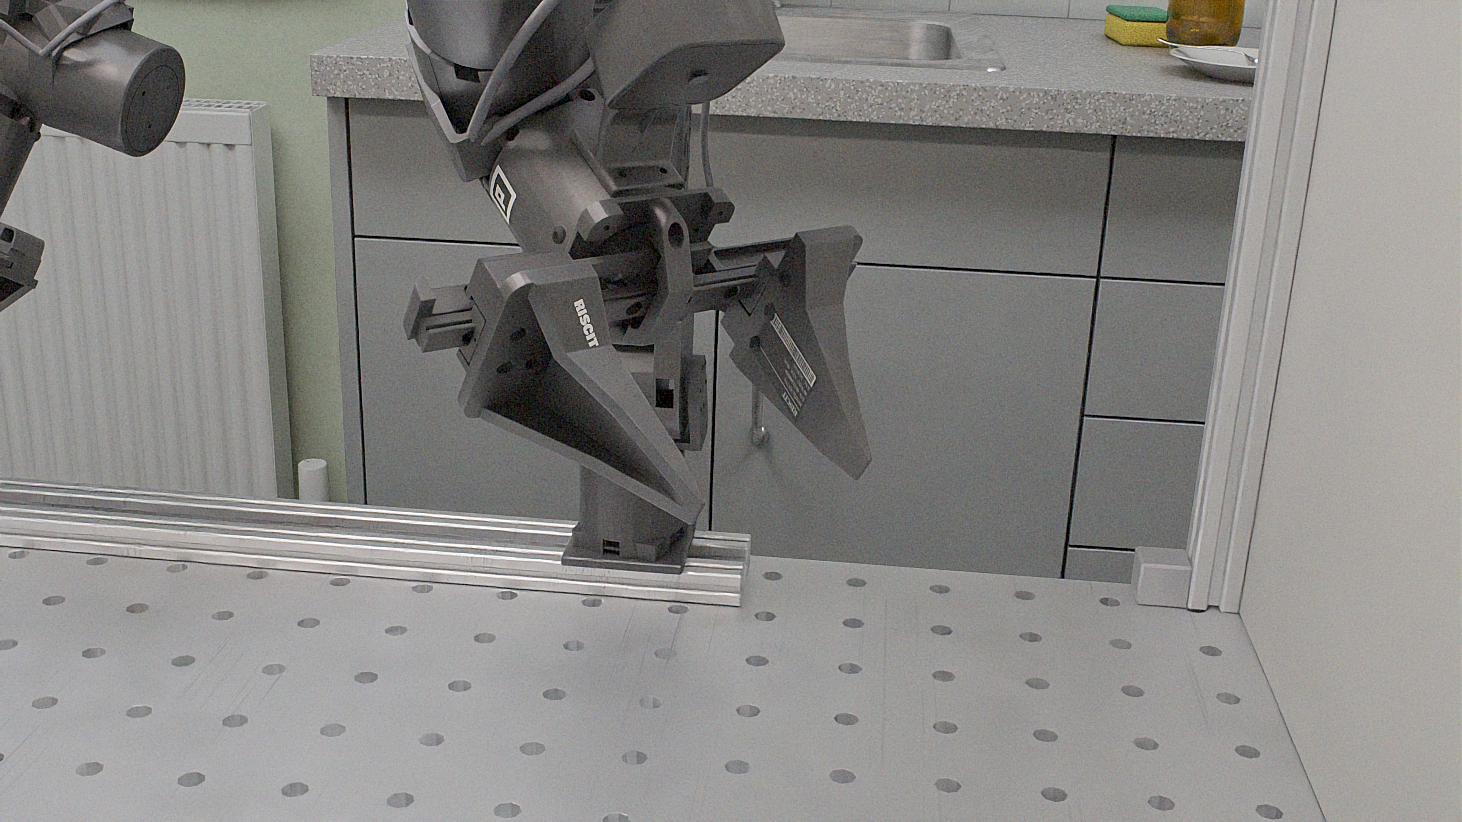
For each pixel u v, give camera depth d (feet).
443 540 3.078
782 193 5.047
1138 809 2.417
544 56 1.687
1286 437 2.789
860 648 2.868
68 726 2.530
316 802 2.362
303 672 2.719
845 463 1.675
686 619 2.950
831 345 1.704
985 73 4.967
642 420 1.535
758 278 1.777
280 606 2.941
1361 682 2.280
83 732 2.515
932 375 5.212
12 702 2.590
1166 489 5.278
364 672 2.728
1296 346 2.764
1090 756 2.554
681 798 2.407
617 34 1.549
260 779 2.413
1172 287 5.041
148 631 2.833
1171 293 5.048
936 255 5.073
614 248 1.685
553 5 1.566
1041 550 5.393
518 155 1.723
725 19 1.527
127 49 2.666
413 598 2.990
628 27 1.533
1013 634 2.937
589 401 1.601
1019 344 5.150
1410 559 2.113
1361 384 2.380
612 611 2.970
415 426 5.438
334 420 7.516
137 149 2.748
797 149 4.995
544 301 1.514
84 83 2.649
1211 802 2.440
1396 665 2.137
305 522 3.181
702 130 2.668
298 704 2.620
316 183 7.121
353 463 5.507
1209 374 5.128
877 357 5.208
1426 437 2.084
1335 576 2.443
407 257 5.231
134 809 2.327
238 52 6.945
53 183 6.887
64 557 3.098
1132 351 5.125
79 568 3.056
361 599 2.979
